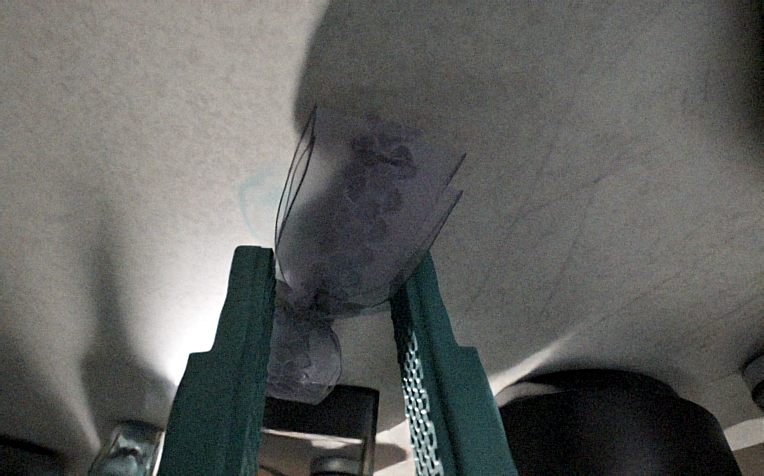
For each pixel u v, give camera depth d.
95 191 0.147
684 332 0.181
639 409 0.177
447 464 0.091
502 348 0.198
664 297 0.166
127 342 0.217
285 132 0.126
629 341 0.188
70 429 0.309
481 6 0.099
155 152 0.134
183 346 0.216
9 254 0.174
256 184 0.139
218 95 0.119
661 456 0.164
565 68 0.108
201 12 0.104
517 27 0.102
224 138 0.129
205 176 0.139
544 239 0.149
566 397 0.186
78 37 0.110
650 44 0.102
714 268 0.153
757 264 0.150
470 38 0.104
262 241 0.159
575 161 0.126
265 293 0.121
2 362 0.242
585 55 0.105
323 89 0.116
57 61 0.115
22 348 0.229
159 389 0.253
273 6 0.102
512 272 0.162
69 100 0.123
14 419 0.303
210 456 0.085
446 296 0.174
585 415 0.178
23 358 0.237
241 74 0.114
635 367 0.202
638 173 0.128
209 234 0.158
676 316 0.173
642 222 0.141
